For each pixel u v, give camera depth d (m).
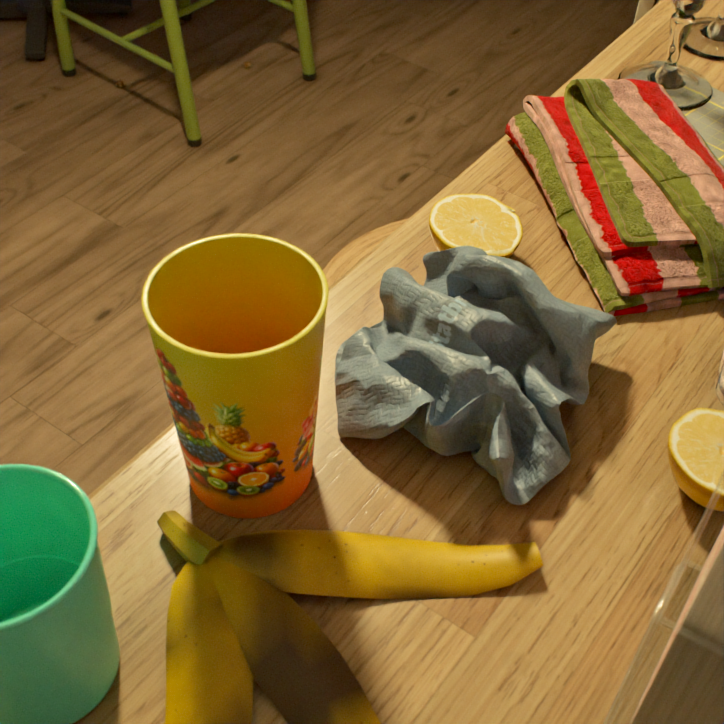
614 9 2.835
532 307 0.549
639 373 0.594
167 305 0.469
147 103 2.431
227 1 2.791
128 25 2.682
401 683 0.456
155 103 2.432
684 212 0.646
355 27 2.716
